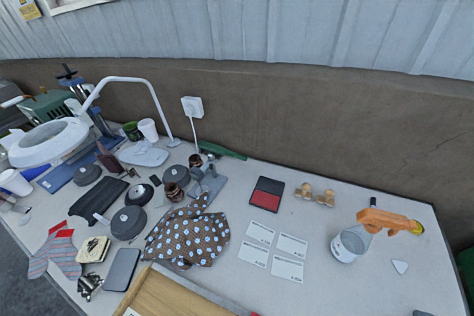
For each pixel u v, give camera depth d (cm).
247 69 58.6
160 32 74.1
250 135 74.0
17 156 37.5
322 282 44.5
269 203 62.0
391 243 49.6
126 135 95.3
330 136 58.6
